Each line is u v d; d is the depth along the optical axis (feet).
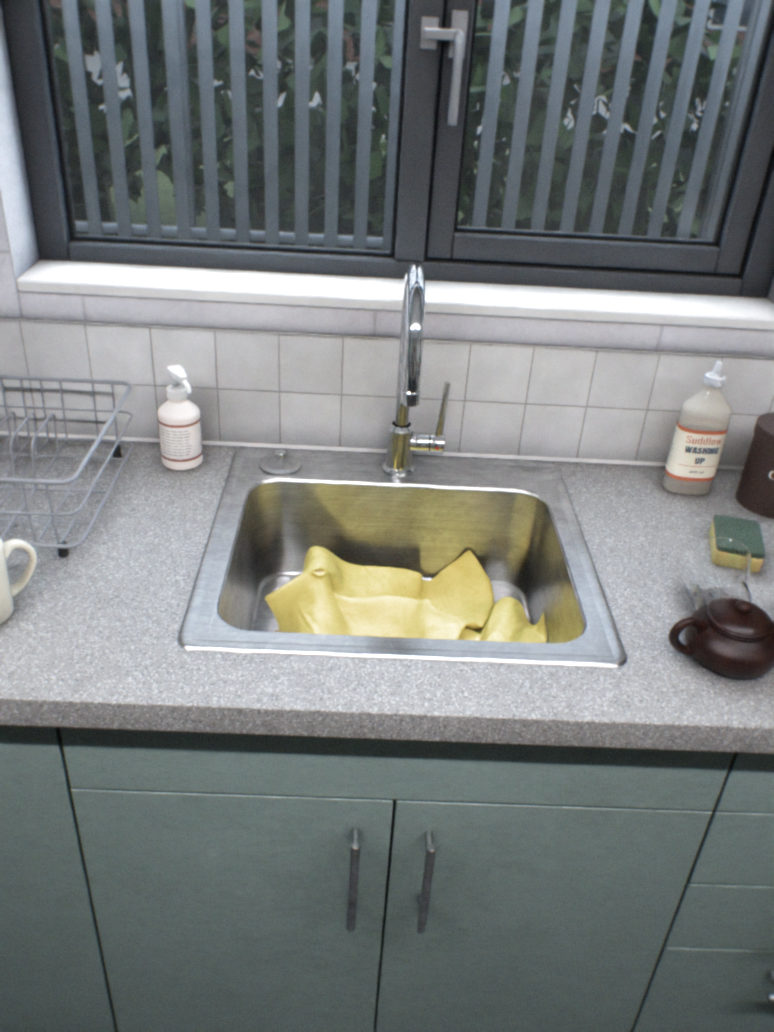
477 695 3.239
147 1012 4.382
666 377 4.614
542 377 4.613
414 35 4.129
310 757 3.438
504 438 4.800
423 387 4.642
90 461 4.579
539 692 3.271
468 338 4.537
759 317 4.492
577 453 4.850
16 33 4.122
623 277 4.732
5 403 4.517
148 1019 4.416
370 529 4.652
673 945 4.093
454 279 4.737
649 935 4.052
